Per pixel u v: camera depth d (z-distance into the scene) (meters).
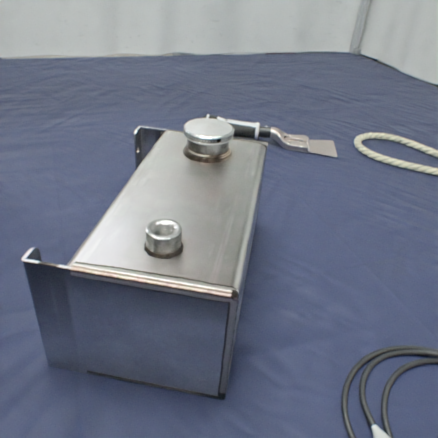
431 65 1.167
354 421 0.334
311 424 0.330
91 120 0.802
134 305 0.298
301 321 0.417
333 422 0.332
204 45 1.269
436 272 0.494
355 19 1.375
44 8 1.098
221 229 0.338
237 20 1.273
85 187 0.600
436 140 0.830
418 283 0.476
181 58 1.222
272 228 0.546
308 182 0.654
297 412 0.337
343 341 0.400
